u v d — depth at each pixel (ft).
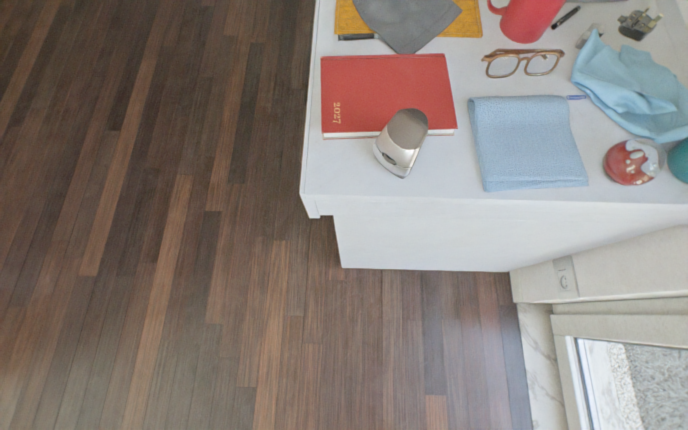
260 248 3.955
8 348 3.552
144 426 3.332
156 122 4.515
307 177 1.558
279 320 3.686
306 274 3.860
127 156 4.337
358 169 1.576
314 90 1.724
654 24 1.800
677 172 1.554
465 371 3.542
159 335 3.617
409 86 1.662
